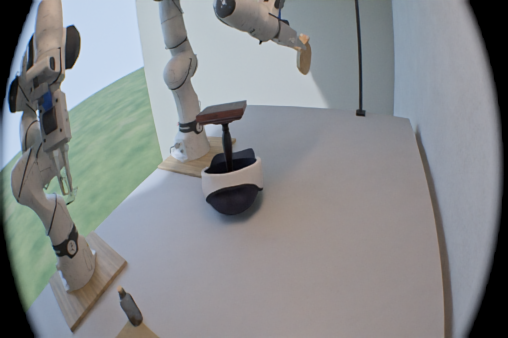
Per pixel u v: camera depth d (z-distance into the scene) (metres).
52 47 0.300
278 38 0.678
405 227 0.595
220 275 0.611
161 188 0.998
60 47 0.319
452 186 0.518
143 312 0.530
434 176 0.735
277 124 1.315
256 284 0.574
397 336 0.370
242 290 0.565
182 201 0.900
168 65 0.911
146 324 0.501
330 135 1.121
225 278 0.601
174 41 0.940
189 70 0.989
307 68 0.885
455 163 0.502
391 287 0.468
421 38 0.891
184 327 0.496
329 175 0.875
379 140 1.011
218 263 0.645
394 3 1.752
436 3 0.555
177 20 0.911
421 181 0.727
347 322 0.441
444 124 0.620
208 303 0.546
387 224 0.626
